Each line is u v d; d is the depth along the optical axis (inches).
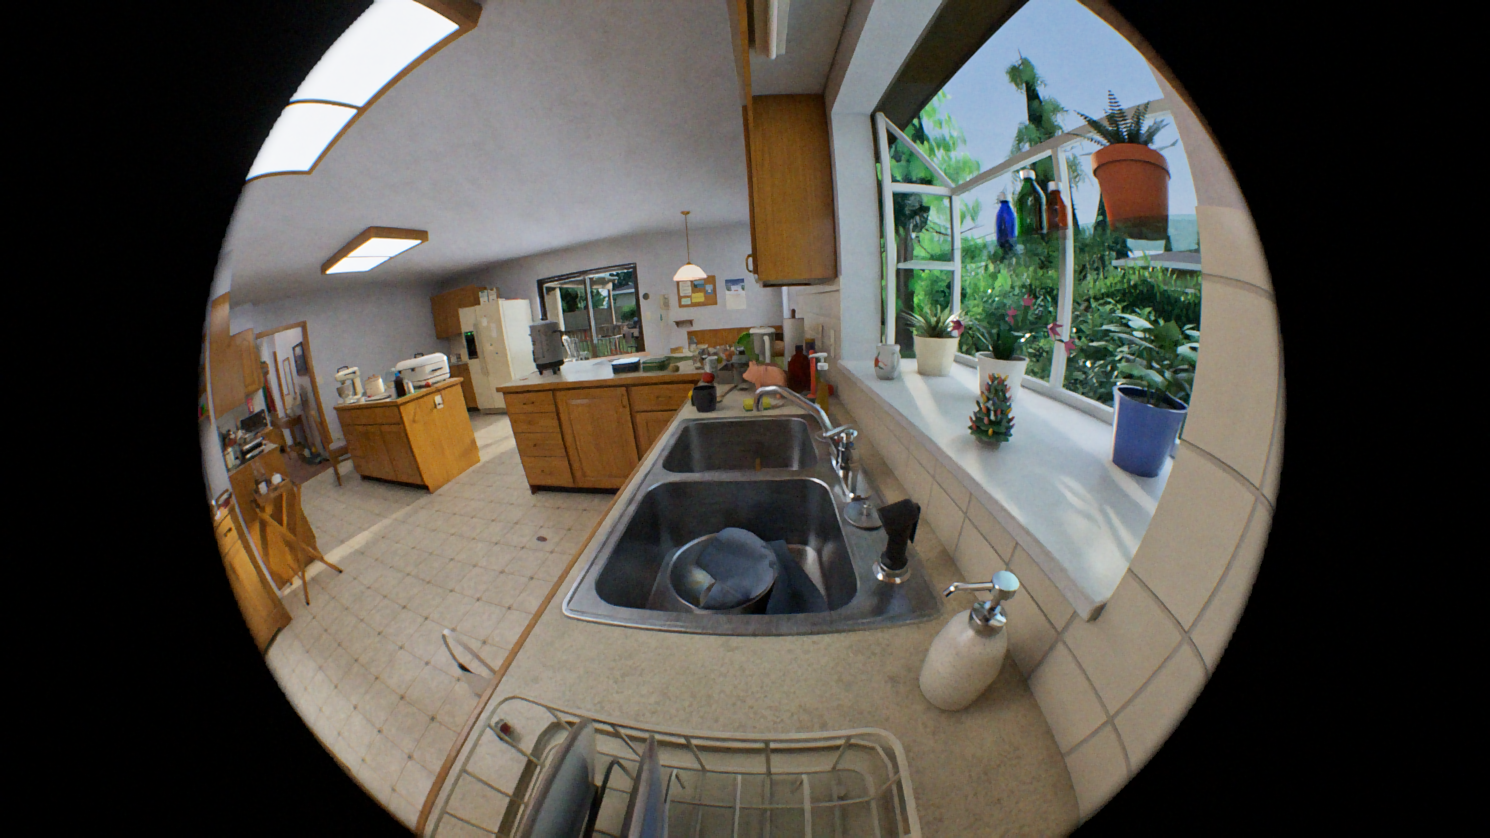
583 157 71.47
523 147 58.20
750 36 25.65
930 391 29.86
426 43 15.44
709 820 5.98
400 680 28.37
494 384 174.54
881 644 12.76
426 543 65.07
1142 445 11.03
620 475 86.44
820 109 38.74
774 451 44.48
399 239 76.45
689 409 49.61
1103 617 6.06
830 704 10.34
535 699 6.65
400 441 82.50
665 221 151.42
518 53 28.61
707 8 28.30
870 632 13.51
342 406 81.13
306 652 18.99
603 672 11.97
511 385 79.86
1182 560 3.60
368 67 11.69
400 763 13.88
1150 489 10.05
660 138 68.70
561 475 87.81
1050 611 8.71
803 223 44.40
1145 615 4.35
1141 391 12.97
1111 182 10.12
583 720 5.37
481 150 52.97
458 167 56.12
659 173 91.36
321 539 53.94
